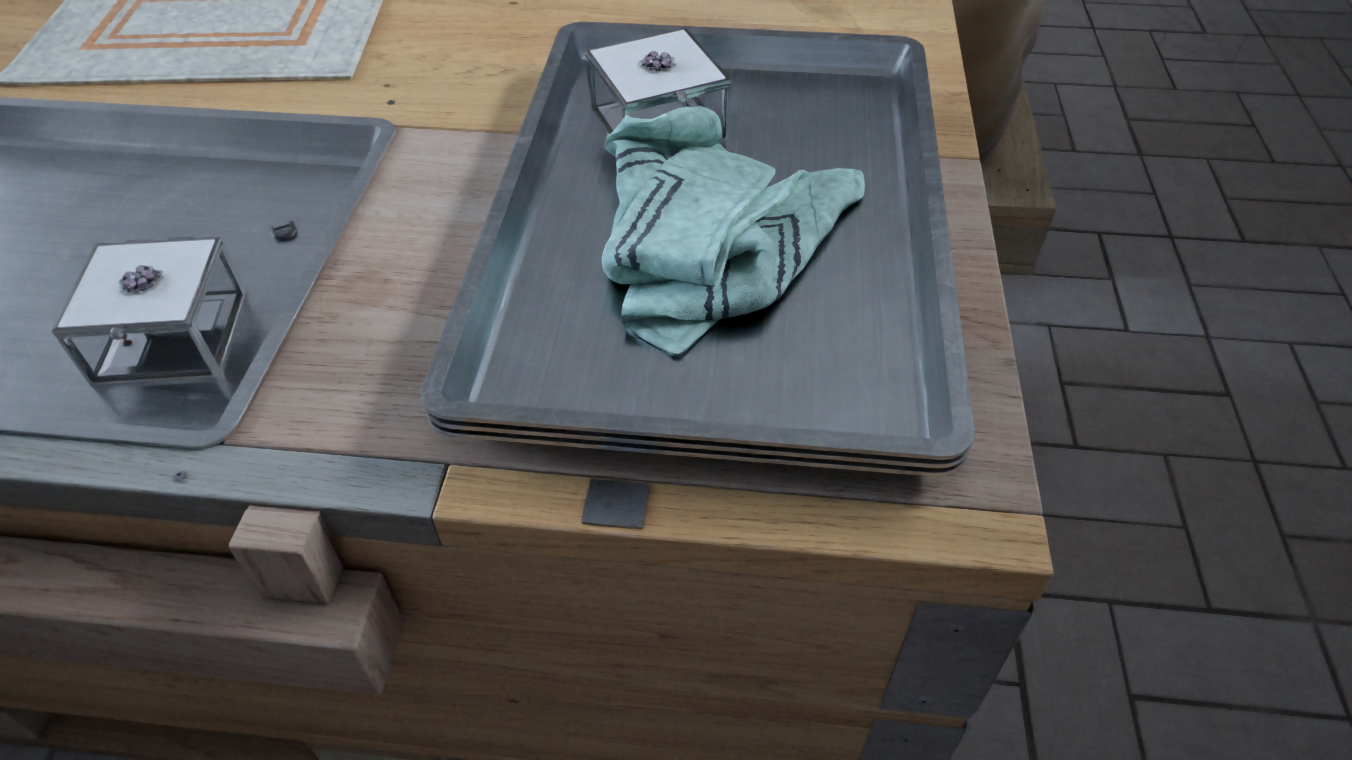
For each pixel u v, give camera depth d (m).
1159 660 1.153
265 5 1.084
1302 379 1.455
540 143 0.840
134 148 0.957
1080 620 1.190
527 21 1.062
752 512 0.620
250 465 0.650
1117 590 1.217
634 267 0.710
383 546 0.655
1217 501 1.307
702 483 0.636
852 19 1.057
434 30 1.050
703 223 0.732
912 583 0.613
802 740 0.826
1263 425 1.396
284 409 0.683
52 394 0.739
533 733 0.886
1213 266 1.630
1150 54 2.102
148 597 0.661
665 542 0.609
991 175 1.573
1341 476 1.332
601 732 0.865
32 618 0.655
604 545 0.621
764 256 0.698
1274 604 1.201
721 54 0.952
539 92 0.874
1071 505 1.305
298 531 0.616
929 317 0.691
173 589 0.665
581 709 0.830
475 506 0.625
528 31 1.047
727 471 0.642
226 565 0.677
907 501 0.625
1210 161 1.834
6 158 0.952
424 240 0.808
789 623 0.671
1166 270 1.625
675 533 0.610
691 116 0.806
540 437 0.625
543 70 0.900
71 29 1.051
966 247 0.794
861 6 1.076
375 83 0.978
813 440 0.598
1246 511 1.295
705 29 0.949
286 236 0.859
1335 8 2.231
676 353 0.684
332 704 0.888
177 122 0.941
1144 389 1.447
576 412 0.616
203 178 0.925
